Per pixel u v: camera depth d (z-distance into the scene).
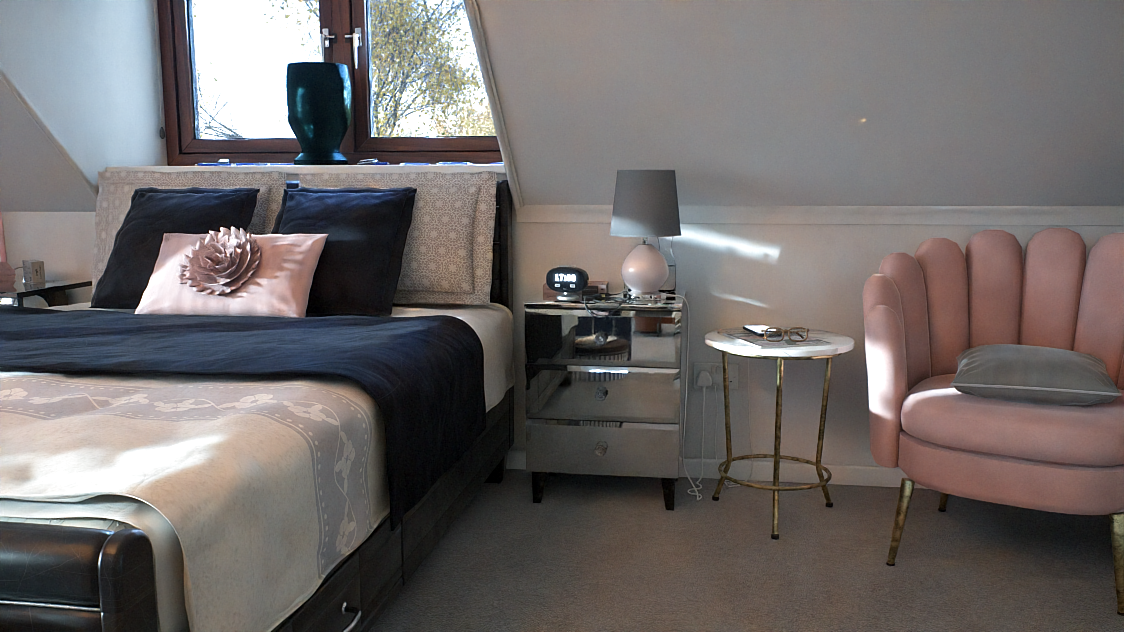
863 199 2.918
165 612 1.208
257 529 1.381
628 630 2.099
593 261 3.136
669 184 2.735
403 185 3.056
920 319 2.701
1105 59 2.395
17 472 1.330
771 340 2.627
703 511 2.848
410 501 1.966
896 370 2.452
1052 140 2.638
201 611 1.241
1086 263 2.686
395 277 2.809
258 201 3.102
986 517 2.792
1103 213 2.846
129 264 2.867
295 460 1.506
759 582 2.346
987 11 2.316
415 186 3.046
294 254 2.706
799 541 2.611
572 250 3.142
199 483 1.292
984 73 2.472
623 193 2.743
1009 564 2.452
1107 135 2.602
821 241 3.009
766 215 3.013
